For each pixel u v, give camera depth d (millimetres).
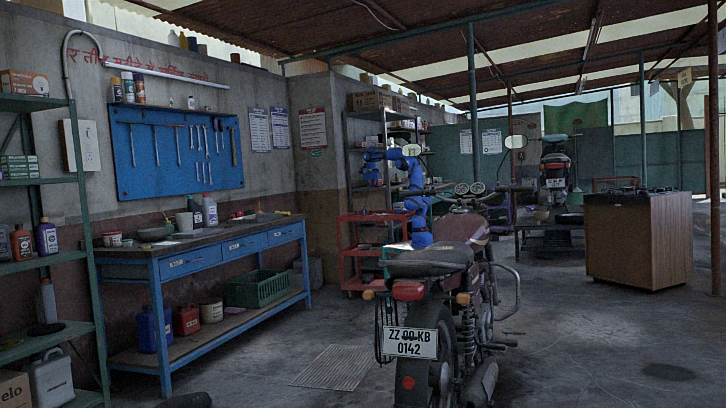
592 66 7949
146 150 3227
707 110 10059
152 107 3161
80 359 2757
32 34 2571
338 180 4871
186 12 3542
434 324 1729
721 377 2443
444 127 7895
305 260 4100
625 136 10730
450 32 4817
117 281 2754
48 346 2209
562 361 2762
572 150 11173
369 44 4710
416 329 1632
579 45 6185
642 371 2569
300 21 4017
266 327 3746
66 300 2693
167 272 2677
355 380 2696
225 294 3948
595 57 7132
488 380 1871
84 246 2775
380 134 5602
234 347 3361
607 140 10747
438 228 2396
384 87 6403
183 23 3752
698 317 3302
